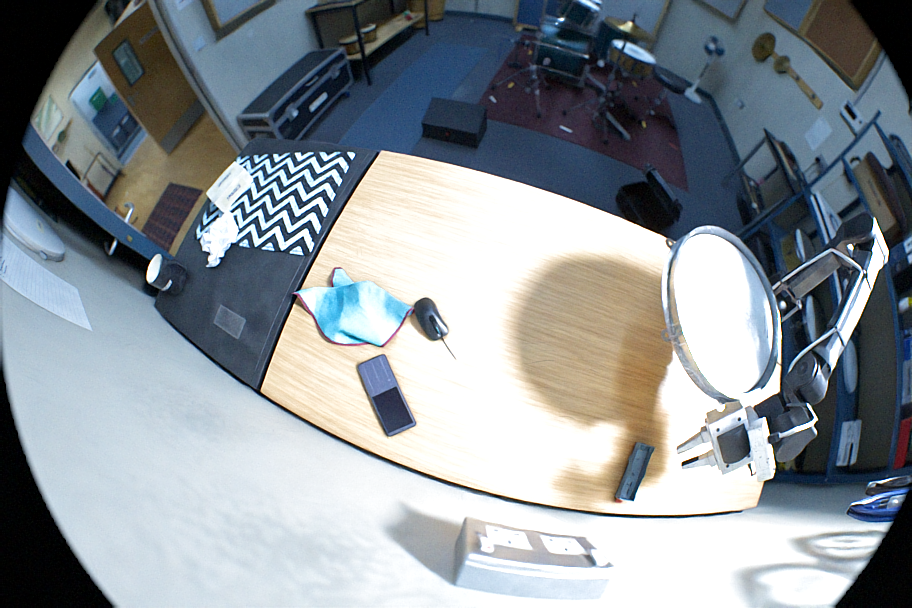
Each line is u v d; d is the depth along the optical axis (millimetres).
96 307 207
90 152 1065
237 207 573
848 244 193
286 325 488
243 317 487
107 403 103
